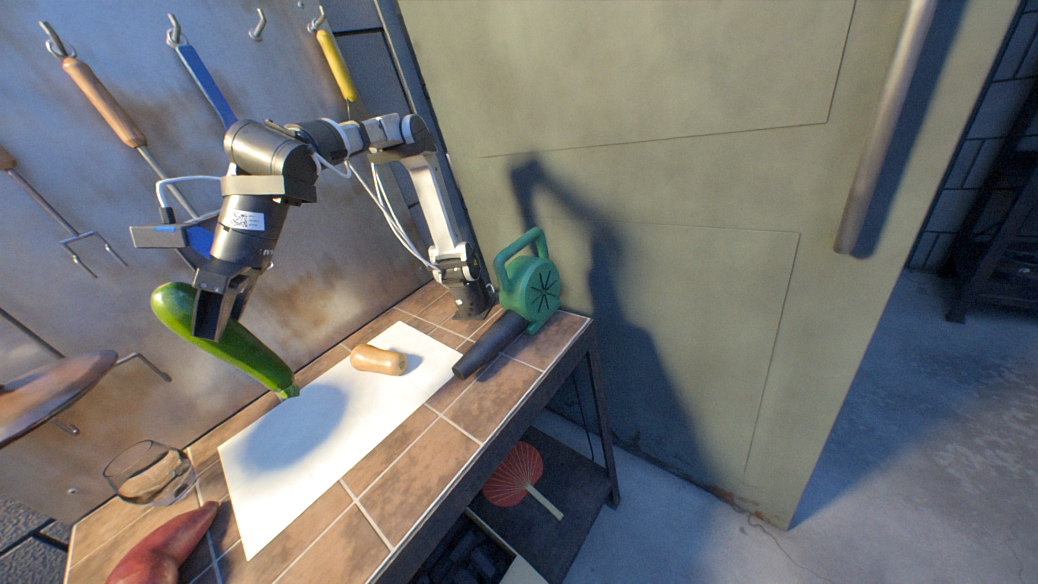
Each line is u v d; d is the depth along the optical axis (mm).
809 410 678
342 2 726
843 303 538
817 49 406
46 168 486
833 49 399
